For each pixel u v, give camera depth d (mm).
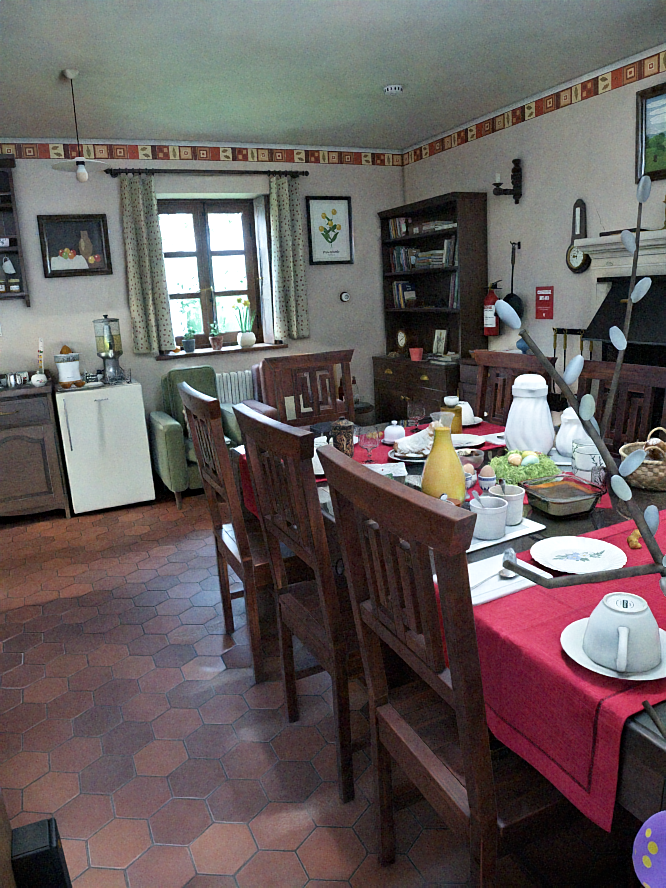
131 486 4238
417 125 4460
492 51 3062
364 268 5298
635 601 980
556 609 1161
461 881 1428
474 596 1217
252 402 4661
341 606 1825
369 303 5378
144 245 4366
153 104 3603
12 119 3647
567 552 1391
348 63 3146
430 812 1638
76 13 2370
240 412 1722
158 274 4476
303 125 4297
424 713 1339
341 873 1471
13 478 3943
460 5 2523
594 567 1309
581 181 3616
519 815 1050
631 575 300
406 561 1031
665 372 2054
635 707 871
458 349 4944
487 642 1124
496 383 2837
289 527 1657
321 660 1679
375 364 5434
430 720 1315
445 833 1568
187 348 4841
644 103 3139
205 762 1872
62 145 4173
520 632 1090
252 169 4748
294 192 4790
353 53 3012
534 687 1019
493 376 2841
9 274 4175
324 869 1484
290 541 1666
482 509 1474
